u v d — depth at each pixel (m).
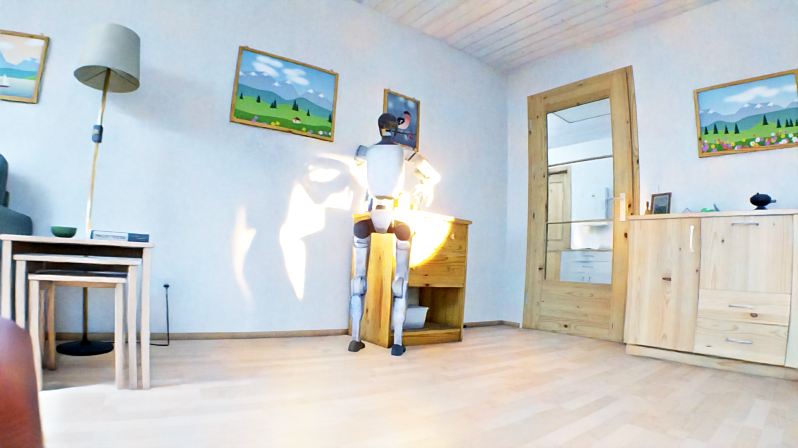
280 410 1.186
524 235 3.384
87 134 1.752
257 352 1.954
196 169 2.089
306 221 2.478
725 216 1.723
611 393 1.433
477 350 2.314
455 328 2.584
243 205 2.251
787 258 1.450
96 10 1.702
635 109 2.493
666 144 2.324
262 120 2.271
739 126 1.897
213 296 2.174
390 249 2.277
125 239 1.253
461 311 2.598
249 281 2.290
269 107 2.289
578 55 2.882
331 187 2.564
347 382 1.549
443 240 2.476
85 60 1.451
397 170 2.087
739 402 1.214
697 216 1.839
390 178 2.093
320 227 2.533
